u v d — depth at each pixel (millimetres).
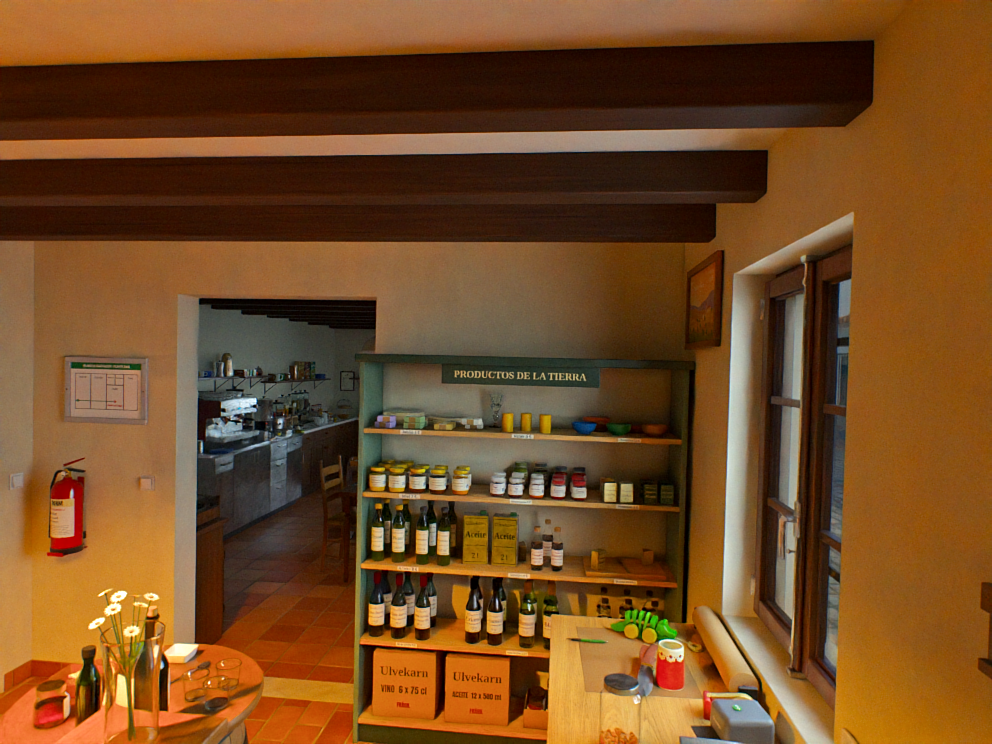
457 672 2946
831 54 1237
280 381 8108
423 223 2598
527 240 2633
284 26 1233
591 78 1289
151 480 3405
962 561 927
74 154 2061
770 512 2095
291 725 3107
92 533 3462
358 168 1994
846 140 1342
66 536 3302
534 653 2871
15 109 1434
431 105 1327
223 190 2046
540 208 2544
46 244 3454
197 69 1383
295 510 7508
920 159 1064
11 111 1435
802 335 1736
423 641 2953
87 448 3454
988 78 898
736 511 2205
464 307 3208
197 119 1398
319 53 1338
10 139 1559
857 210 1280
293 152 1986
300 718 3173
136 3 1164
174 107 1391
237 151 1990
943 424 982
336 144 1901
